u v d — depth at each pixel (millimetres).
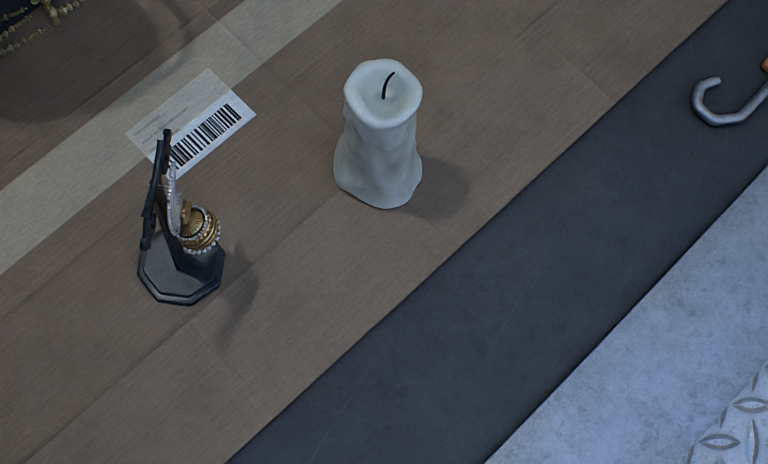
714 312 728
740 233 749
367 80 653
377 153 677
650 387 708
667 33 804
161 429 684
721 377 713
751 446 708
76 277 716
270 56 780
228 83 771
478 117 772
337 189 747
